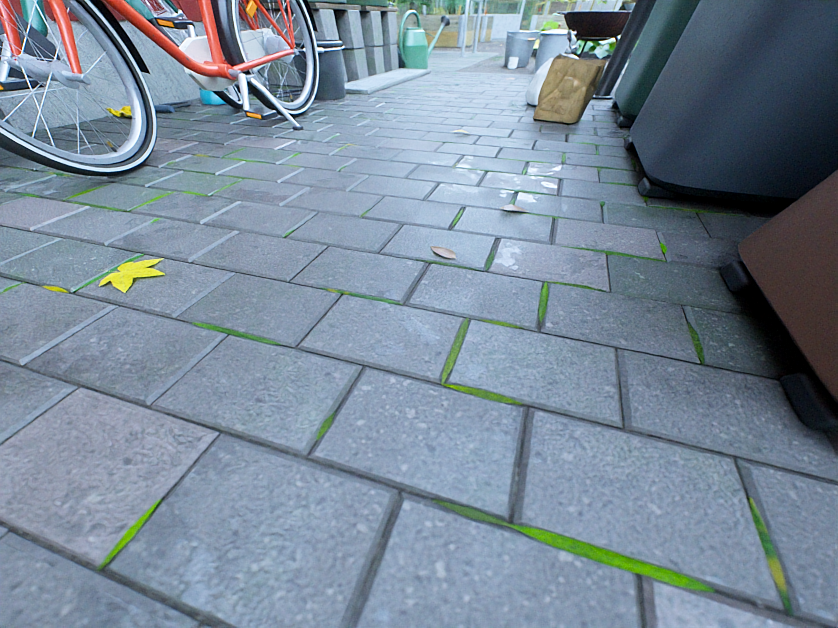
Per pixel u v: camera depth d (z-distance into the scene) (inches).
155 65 53.00
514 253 20.68
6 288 17.82
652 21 41.07
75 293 17.85
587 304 17.00
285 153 35.93
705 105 20.29
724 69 18.88
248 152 36.16
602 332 15.48
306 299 17.24
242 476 10.58
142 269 18.93
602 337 15.24
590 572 8.79
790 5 15.40
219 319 16.08
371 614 8.16
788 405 12.59
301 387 13.12
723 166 21.80
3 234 22.39
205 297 17.35
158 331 15.48
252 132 42.53
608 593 8.47
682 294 17.70
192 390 12.99
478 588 8.54
